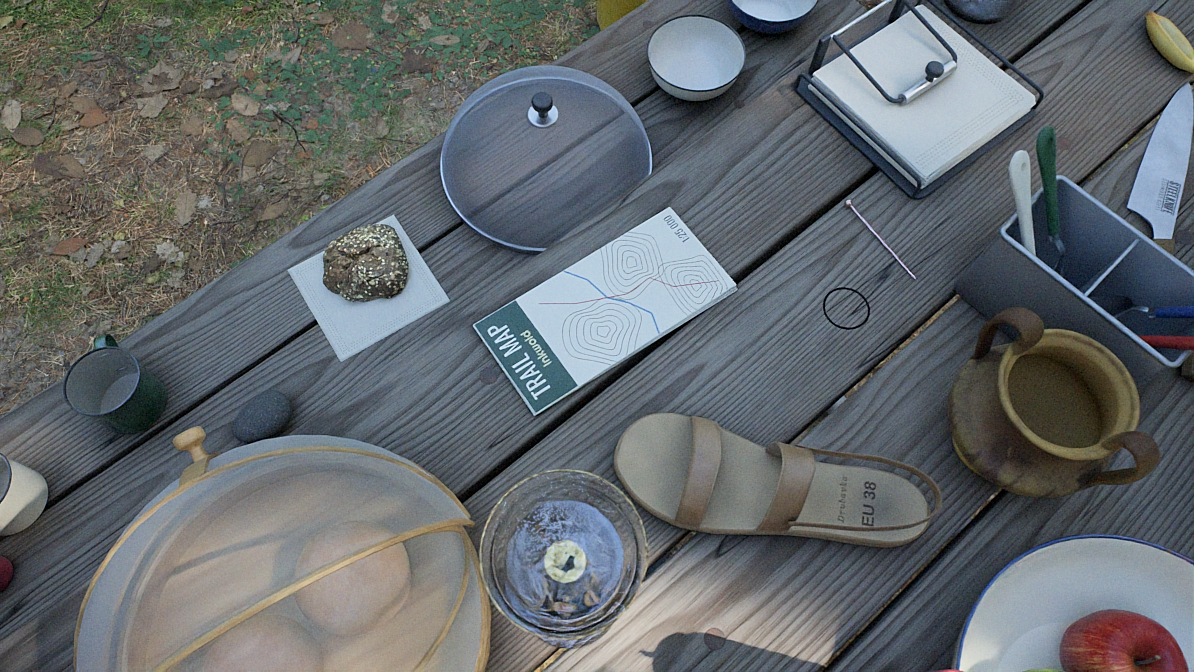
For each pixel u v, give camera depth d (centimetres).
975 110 85.0
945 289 79.5
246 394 107.2
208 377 108.1
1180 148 85.9
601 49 131.2
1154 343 67.4
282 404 103.2
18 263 164.2
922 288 79.5
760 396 74.9
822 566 68.8
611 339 76.4
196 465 59.0
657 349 76.7
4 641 65.9
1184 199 83.9
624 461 70.3
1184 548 69.8
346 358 109.4
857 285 79.5
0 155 174.7
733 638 66.5
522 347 76.0
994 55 88.0
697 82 128.3
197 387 107.6
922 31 89.2
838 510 68.8
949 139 83.5
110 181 172.3
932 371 76.0
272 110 179.9
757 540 69.6
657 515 69.5
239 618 49.2
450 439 72.9
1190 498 71.5
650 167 121.0
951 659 66.0
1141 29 93.0
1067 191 72.4
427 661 54.7
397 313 112.1
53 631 66.2
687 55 130.4
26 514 98.2
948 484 71.8
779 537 69.8
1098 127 87.4
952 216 82.8
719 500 69.6
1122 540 62.8
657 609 67.3
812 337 77.3
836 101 86.3
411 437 73.0
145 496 101.8
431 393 74.6
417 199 119.5
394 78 184.0
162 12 190.9
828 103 87.2
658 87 129.1
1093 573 66.2
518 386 74.4
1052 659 65.8
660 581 68.2
